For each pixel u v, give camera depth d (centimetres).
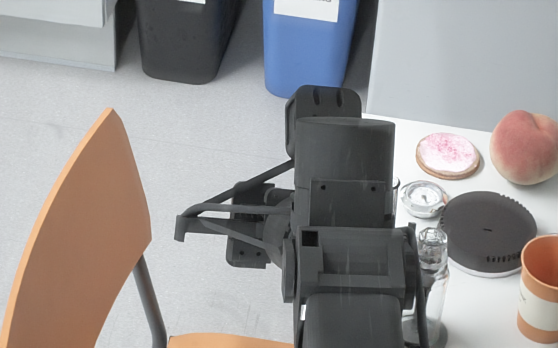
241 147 263.7
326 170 84.9
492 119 257.1
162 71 275.5
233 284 237.6
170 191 253.8
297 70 269.2
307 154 85.6
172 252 242.4
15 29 275.8
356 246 79.3
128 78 277.4
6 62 279.4
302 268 77.4
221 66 281.7
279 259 92.7
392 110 259.8
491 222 140.6
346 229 80.7
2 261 238.7
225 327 230.3
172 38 268.9
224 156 261.6
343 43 264.2
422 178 148.9
